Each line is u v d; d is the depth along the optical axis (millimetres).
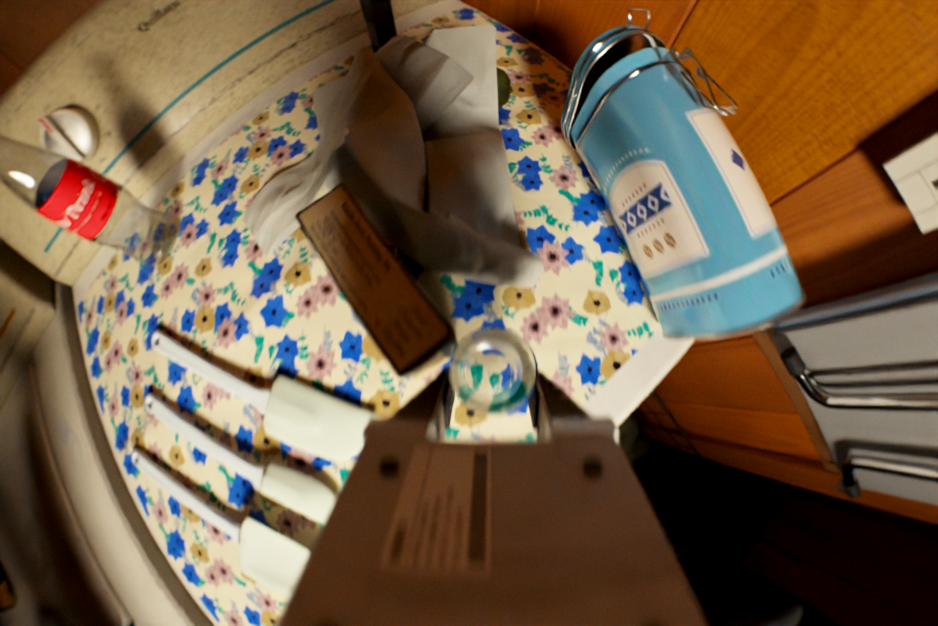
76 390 200
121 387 203
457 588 51
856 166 156
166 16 155
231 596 172
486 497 76
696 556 993
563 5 289
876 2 70
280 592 179
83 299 216
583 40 313
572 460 89
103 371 204
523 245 247
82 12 136
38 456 165
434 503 74
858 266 199
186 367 205
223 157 257
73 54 111
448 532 65
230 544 185
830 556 619
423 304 145
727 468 1078
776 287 129
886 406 165
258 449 206
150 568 169
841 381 226
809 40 127
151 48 164
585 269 245
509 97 255
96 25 113
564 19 306
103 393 199
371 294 144
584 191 260
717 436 664
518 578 53
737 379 487
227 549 183
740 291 139
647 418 1020
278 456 205
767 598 925
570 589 50
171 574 185
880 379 178
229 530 178
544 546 61
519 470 86
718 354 501
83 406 200
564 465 87
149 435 196
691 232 152
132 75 166
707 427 686
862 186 160
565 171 264
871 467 198
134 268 228
